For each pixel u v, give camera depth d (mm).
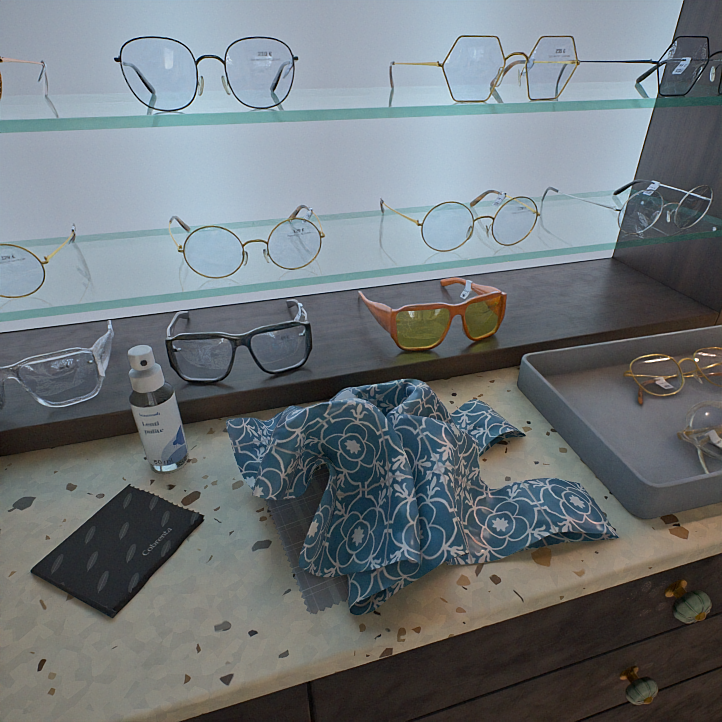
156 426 394
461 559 350
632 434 460
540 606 338
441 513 313
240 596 330
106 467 429
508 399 510
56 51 455
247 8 479
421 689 399
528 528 360
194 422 476
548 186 670
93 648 302
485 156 623
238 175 552
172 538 363
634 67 619
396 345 545
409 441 357
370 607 318
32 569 342
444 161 611
